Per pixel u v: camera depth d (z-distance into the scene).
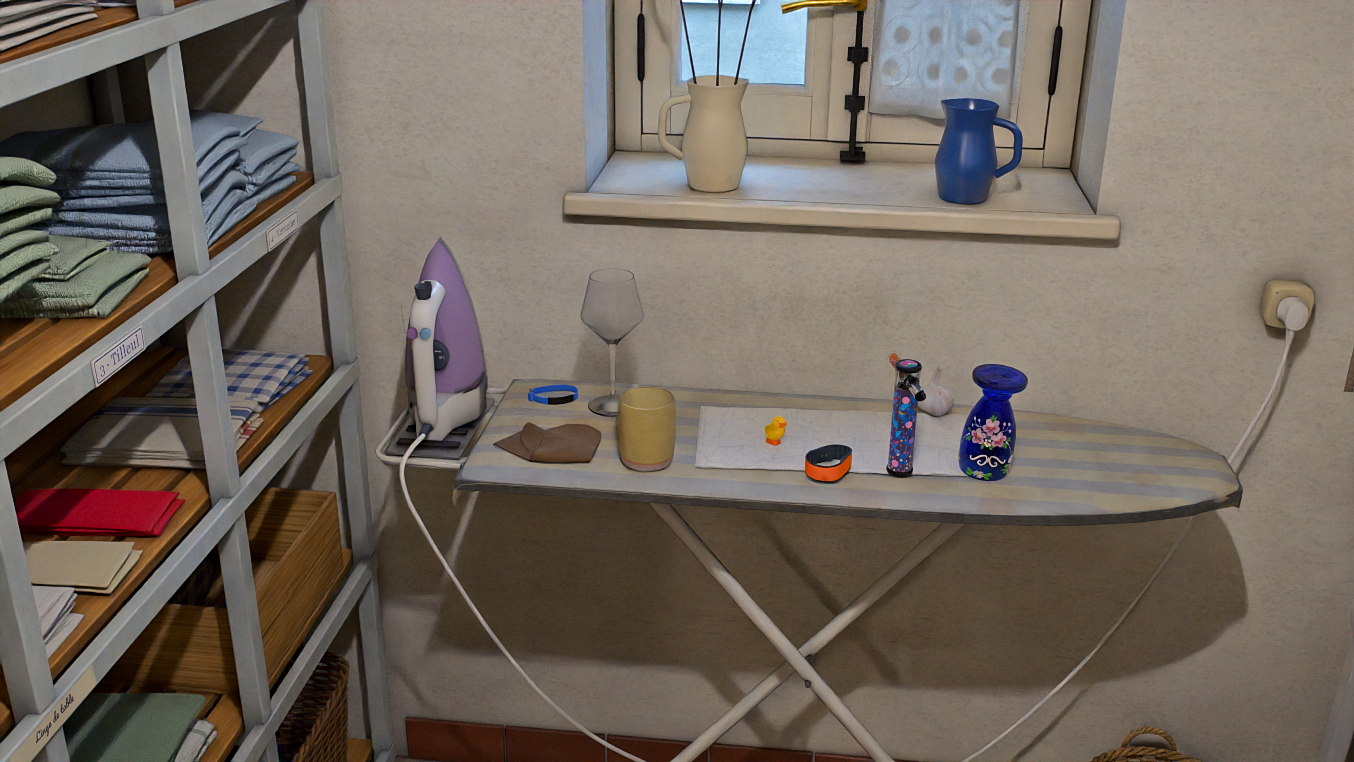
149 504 1.766
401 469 1.943
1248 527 2.257
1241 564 2.286
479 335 2.079
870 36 2.259
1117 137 2.025
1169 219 2.065
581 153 2.136
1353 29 1.924
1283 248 2.061
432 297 1.955
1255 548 2.271
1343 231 2.039
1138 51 1.971
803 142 2.360
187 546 1.711
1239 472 2.219
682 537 2.060
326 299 2.214
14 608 1.347
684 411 2.100
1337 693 2.244
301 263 2.273
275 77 2.147
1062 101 2.278
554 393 2.158
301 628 2.204
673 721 2.564
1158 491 1.877
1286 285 2.056
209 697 2.041
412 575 2.502
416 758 2.667
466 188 2.183
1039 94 2.276
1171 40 1.960
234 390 2.089
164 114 1.616
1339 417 2.160
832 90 2.303
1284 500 2.229
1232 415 2.179
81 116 2.104
